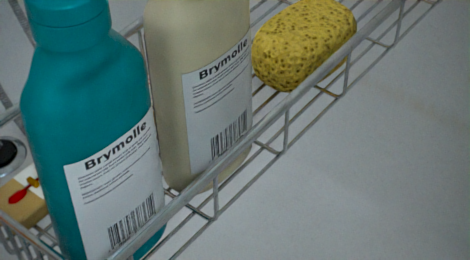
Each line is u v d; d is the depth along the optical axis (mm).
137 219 498
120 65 428
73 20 385
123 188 472
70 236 476
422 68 889
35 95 411
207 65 490
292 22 635
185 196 490
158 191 508
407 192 990
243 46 513
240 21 498
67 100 411
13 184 556
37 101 411
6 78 1181
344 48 587
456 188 943
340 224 1004
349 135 1013
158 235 530
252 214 1019
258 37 628
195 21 465
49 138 419
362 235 992
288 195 1040
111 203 470
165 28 464
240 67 521
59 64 403
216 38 484
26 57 1197
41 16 384
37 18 386
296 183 1054
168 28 463
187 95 497
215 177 513
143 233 470
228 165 566
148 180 490
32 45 1158
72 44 394
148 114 463
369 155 1006
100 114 426
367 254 971
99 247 486
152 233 473
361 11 902
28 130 425
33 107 413
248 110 558
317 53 618
